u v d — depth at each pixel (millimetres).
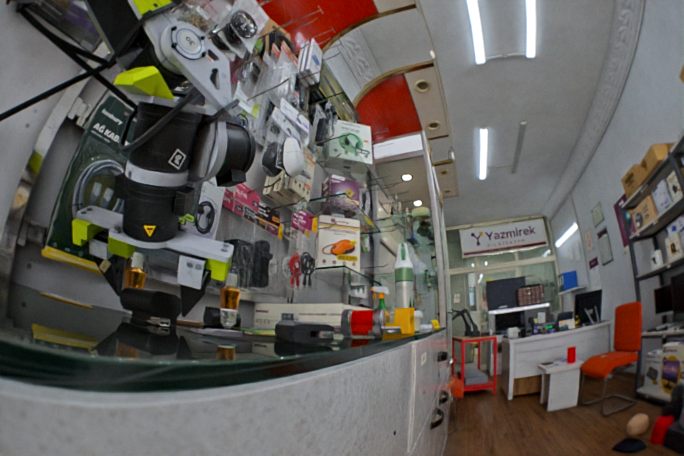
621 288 1892
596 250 2590
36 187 255
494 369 2743
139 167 178
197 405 69
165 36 154
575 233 3306
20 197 213
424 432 463
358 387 183
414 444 360
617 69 1232
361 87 2149
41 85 237
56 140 285
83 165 267
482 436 1548
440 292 1307
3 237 184
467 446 1438
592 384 1767
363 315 349
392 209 1745
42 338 66
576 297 2342
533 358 2324
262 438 90
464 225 5468
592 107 1888
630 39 835
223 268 235
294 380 121
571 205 3359
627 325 1251
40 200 262
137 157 174
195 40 180
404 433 308
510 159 3160
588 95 1780
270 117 880
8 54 149
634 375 1269
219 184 261
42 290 251
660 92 751
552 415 1485
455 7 1432
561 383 1634
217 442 71
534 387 2210
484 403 2385
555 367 1750
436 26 1632
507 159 3171
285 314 598
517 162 3164
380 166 1757
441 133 2028
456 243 6555
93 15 134
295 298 830
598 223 2486
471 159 3287
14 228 203
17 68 179
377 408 216
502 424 1676
